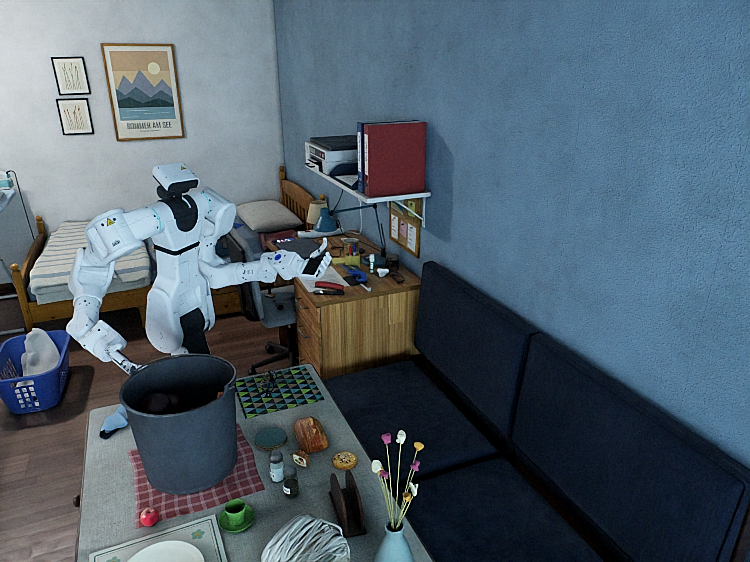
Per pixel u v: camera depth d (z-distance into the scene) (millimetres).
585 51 1620
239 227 4762
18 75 4162
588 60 1615
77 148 4482
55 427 2934
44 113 4311
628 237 1582
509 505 1833
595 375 1687
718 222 1325
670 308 1488
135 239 1778
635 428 1516
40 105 4282
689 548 1389
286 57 4547
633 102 1494
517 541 1700
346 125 3521
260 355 3613
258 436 1668
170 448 1388
